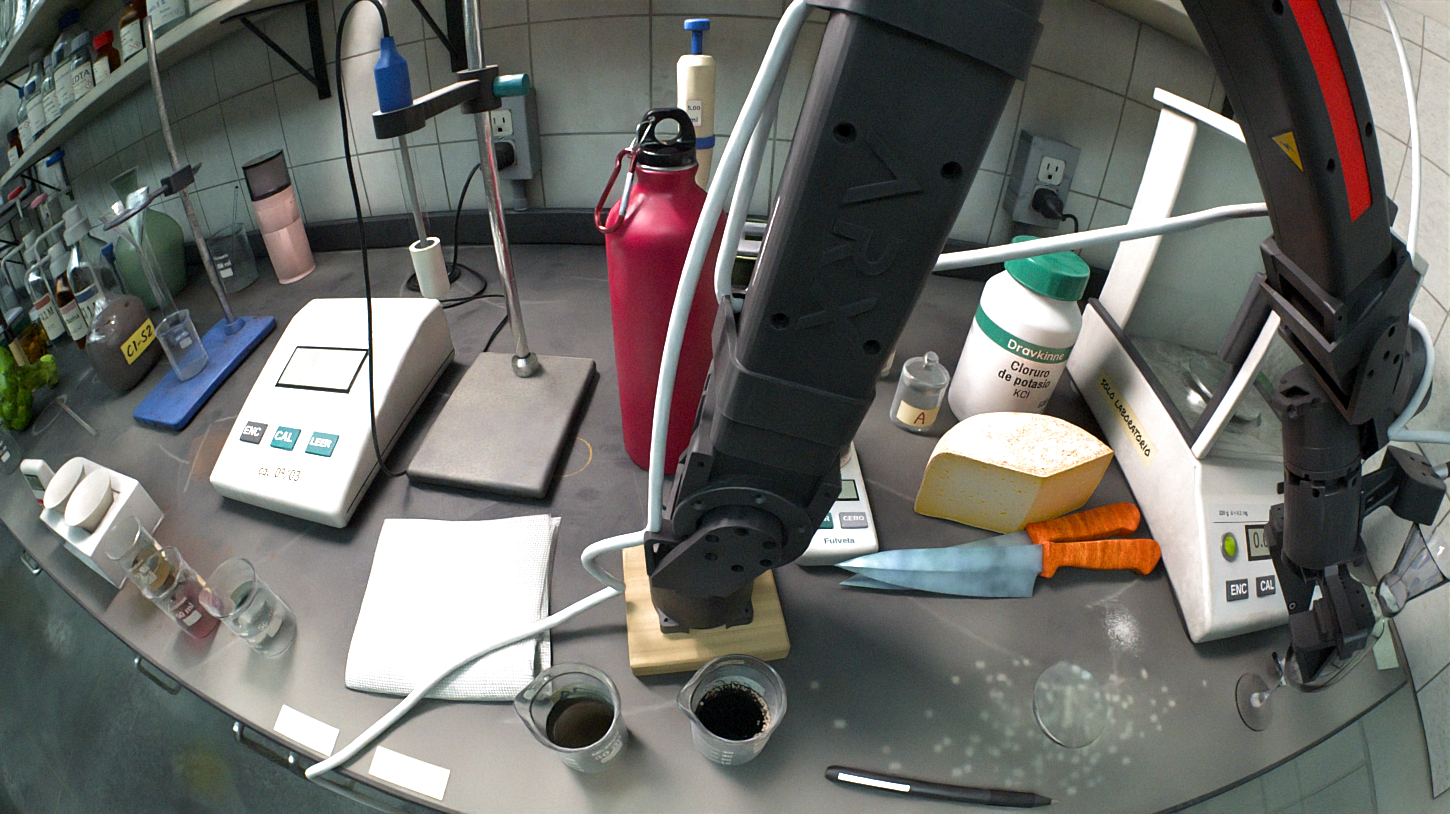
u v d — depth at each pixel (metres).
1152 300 0.402
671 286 0.307
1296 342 0.168
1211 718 0.238
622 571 0.351
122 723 0.759
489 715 0.271
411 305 0.450
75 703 0.718
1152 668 0.278
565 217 0.686
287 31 0.504
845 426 0.187
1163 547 0.331
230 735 0.869
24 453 0.363
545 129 0.623
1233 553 0.275
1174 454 0.332
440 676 0.271
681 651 0.294
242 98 0.566
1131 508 0.367
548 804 0.236
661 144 0.279
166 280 0.633
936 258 0.146
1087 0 0.417
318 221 0.723
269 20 0.486
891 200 0.135
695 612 0.283
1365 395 0.117
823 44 0.135
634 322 0.328
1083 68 0.477
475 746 0.256
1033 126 0.544
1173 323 0.412
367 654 0.276
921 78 0.112
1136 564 0.329
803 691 0.292
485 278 0.644
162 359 0.526
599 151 0.641
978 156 0.123
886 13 0.101
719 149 0.628
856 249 0.145
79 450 0.385
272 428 0.372
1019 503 0.350
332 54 0.539
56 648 0.810
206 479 0.380
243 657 0.267
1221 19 0.087
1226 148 0.289
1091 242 0.176
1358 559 0.144
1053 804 0.223
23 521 0.287
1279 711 0.222
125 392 0.472
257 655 0.271
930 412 0.437
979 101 0.112
